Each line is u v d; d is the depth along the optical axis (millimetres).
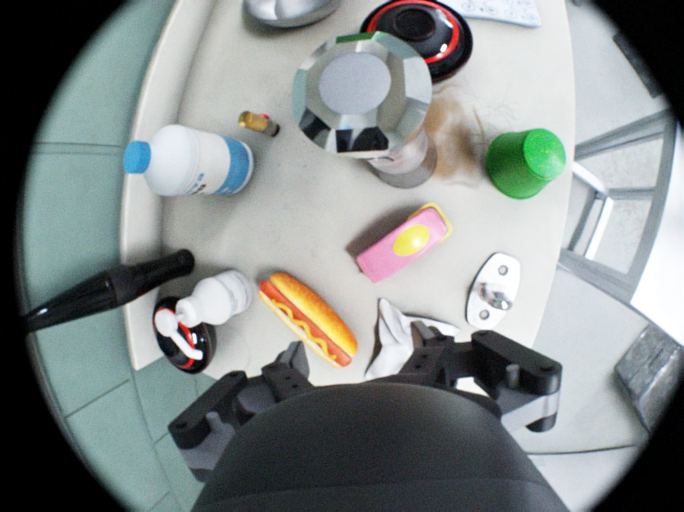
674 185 290
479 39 322
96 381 351
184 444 79
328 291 423
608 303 1110
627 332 1092
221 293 383
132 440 422
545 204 342
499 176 325
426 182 373
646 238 348
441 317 394
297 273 429
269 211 425
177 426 82
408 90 127
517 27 304
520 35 306
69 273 299
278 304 385
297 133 399
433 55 271
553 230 344
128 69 307
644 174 965
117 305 327
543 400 82
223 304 382
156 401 514
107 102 296
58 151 239
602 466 1009
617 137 517
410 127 136
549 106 318
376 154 151
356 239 403
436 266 386
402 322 387
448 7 267
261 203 426
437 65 279
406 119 133
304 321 387
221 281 396
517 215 353
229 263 453
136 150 239
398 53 125
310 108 137
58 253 274
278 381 109
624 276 387
